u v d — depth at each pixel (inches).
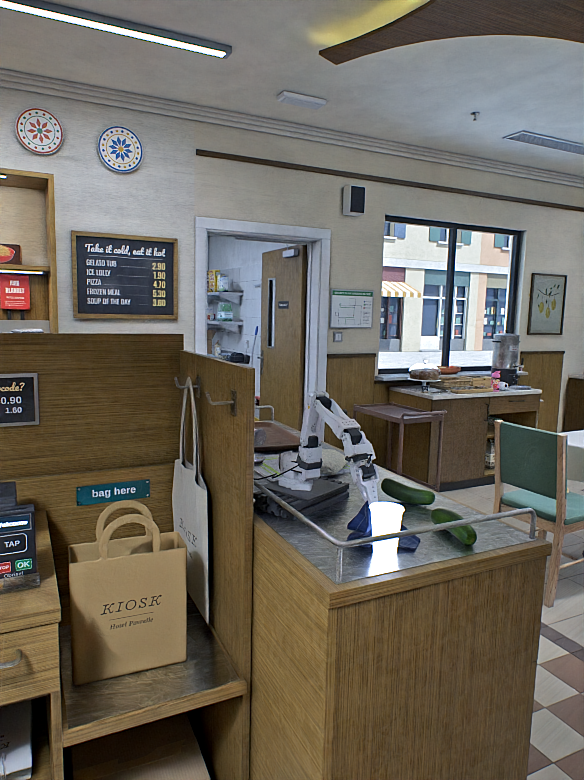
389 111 156.78
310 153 174.79
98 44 120.84
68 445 66.54
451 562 45.04
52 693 45.90
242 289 258.18
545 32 103.90
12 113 138.77
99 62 129.74
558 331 233.04
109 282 153.32
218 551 58.96
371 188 185.92
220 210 164.72
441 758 47.05
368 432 197.69
